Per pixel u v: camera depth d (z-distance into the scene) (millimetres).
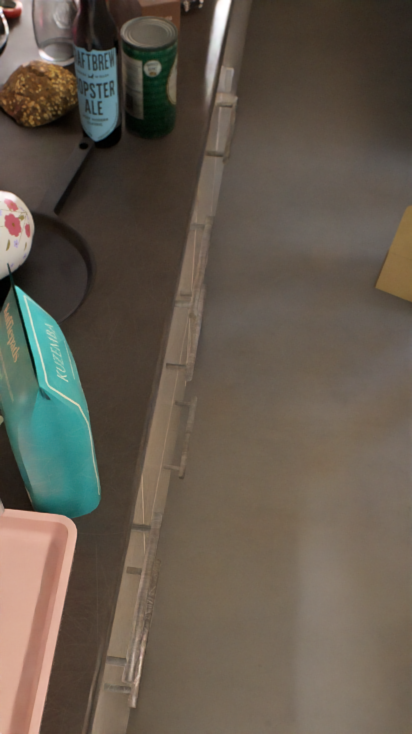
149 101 831
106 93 803
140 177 842
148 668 1438
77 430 508
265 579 1533
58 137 876
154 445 998
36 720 509
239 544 1573
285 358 1827
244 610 1499
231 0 1034
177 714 1395
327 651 1458
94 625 577
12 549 600
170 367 996
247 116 2309
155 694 1413
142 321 734
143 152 864
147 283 760
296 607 1503
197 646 1461
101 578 597
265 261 1994
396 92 2378
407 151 2231
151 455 972
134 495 640
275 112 2320
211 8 1020
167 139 876
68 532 582
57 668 560
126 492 637
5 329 500
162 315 738
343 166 2193
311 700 1410
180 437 1707
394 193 2135
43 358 478
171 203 821
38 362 468
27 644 561
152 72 800
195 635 1472
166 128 870
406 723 1391
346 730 1383
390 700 1412
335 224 2068
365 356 1832
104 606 585
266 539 1579
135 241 790
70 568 569
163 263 774
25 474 550
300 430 1720
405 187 2149
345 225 2067
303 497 1631
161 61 792
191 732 1379
